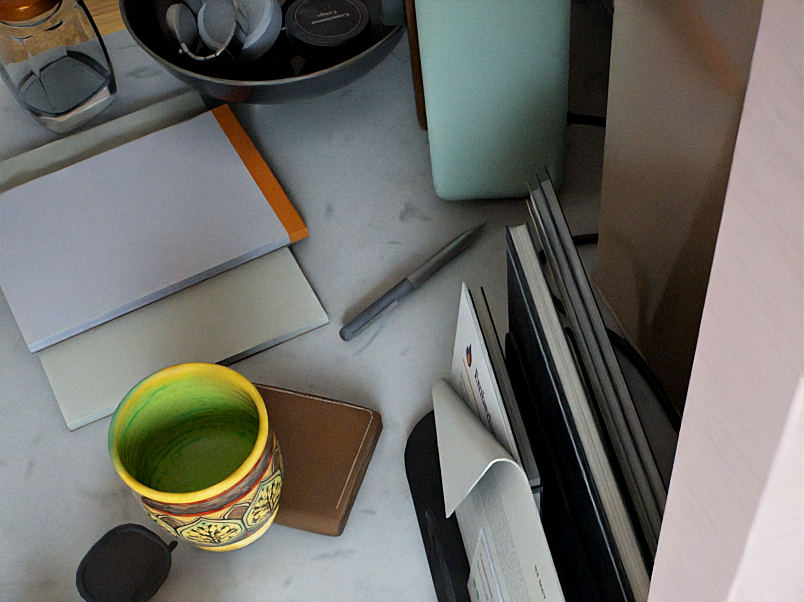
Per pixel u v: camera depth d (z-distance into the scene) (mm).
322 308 809
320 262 839
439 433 674
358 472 736
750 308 252
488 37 718
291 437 747
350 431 748
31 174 878
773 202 226
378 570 721
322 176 879
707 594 350
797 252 225
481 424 610
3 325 821
